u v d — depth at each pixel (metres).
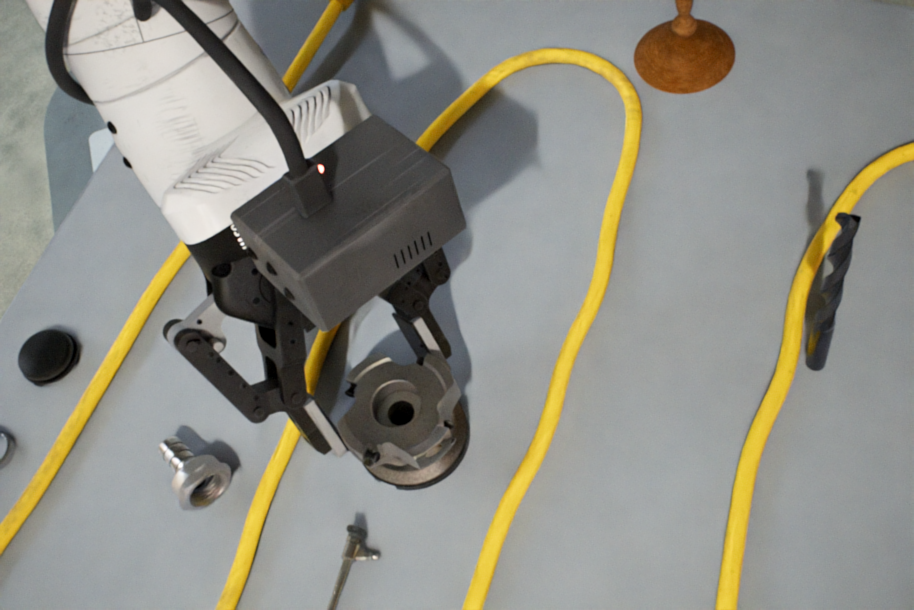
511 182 0.651
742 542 0.520
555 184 0.645
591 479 0.555
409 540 0.555
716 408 0.562
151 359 0.632
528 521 0.550
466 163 0.663
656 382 0.575
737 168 0.630
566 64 0.688
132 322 0.636
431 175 0.385
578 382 0.582
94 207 0.694
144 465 0.600
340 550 0.558
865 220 0.600
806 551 0.521
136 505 0.589
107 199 0.696
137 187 0.696
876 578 0.509
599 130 0.659
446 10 0.726
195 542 0.573
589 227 0.627
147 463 0.600
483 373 0.593
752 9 0.684
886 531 0.519
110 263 0.671
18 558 0.586
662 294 0.599
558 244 0.625
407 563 0.549
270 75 0.472
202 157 0.446
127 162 0.473
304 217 0.384
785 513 0.531
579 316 0.591
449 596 0.538
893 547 0.515
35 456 0.614
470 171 0.660
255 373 0.617
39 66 1.838
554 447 0.566
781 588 0.514
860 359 0.562
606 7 0.705
